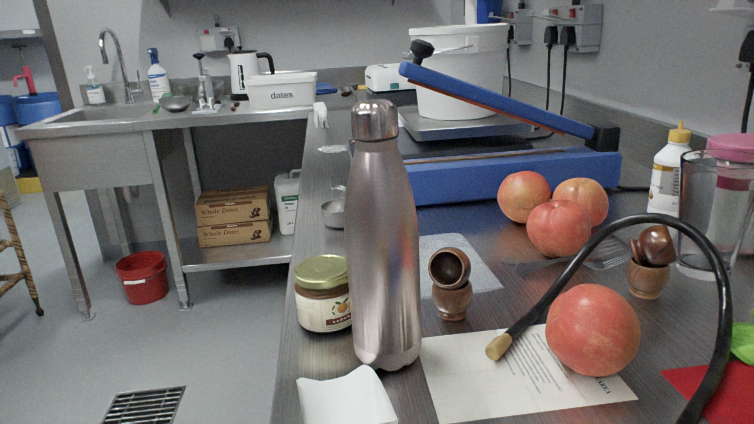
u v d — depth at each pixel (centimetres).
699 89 93.2
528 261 70.0
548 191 80.1
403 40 265.4
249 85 207.3
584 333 44.2
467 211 89.8
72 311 239.6
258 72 240.9
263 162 279.3
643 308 58.2
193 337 213.8
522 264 66.9
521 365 50.0
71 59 251.1
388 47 265.8
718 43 87.7
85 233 333.3
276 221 273.5
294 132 275.5
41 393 185.4
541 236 68.5
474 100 89.2
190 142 264.4
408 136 120.5
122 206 279.0
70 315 236.2
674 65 99.2
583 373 46.0
